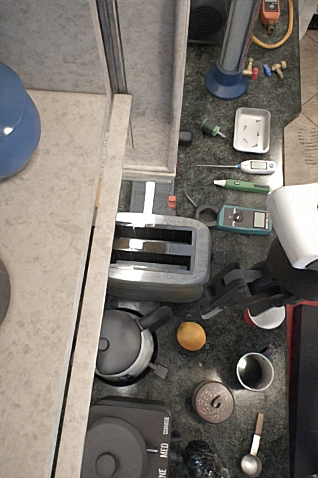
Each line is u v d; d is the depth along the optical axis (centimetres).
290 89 111.4
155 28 30.9
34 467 25.9
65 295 29.6
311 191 28.7
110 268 75.4
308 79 223.5
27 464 26.0
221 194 101.1
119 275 74.9
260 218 95.3
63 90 35.6
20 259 30.6
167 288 76.4
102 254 32.5
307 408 138.2
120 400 76.5
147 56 33.8
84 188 32.5
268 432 82.9
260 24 119.3
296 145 209.6
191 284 74.5
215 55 115.7
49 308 29.3
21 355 28.2
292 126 213.5
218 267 94.7
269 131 103.5
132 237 85.7
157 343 86.9
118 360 66.8
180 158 104.7
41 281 30.0
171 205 95.6
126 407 66.8
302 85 222.2
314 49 230.4
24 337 28.6
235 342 88.9
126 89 37.8
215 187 101.7
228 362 87.5
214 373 86.8
